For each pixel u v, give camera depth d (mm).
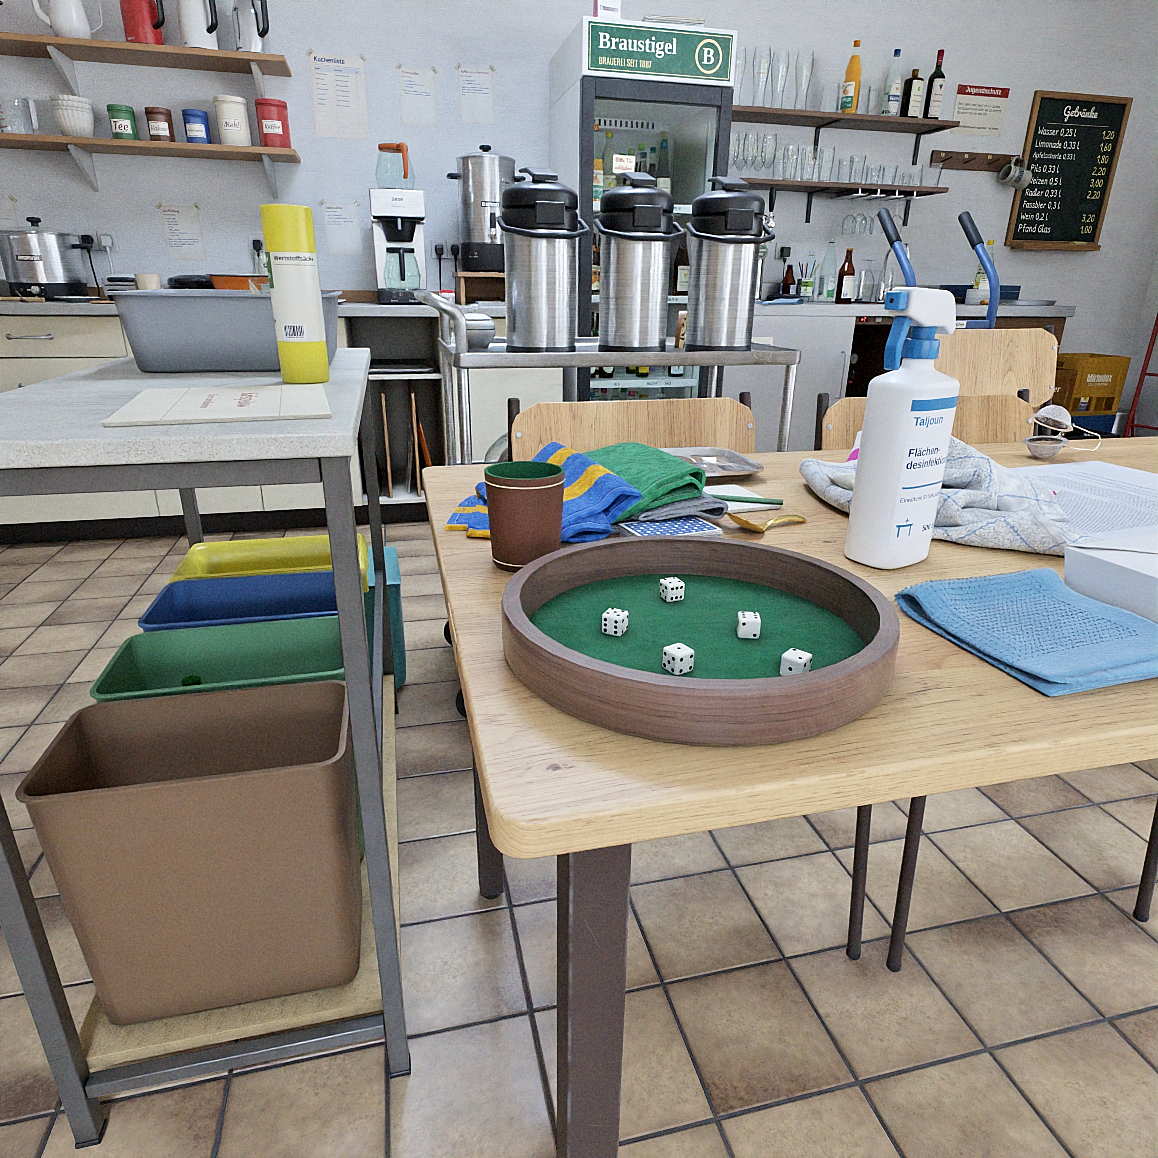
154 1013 949
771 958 1193
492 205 3104
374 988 1003
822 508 912
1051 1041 1069
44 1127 944
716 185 3008
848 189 3624
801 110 3392
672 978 1156
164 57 2840
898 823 1498
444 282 3497
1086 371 4178
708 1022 1088
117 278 2813
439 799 1548
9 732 1757
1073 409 4292
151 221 3145
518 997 1122
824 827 1483
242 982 962
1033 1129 957
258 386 937
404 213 2962
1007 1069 1029
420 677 2025
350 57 3109
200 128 2935
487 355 1507
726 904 1296
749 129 3580
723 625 573
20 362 2719
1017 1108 981
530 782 403
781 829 1476
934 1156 925
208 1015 964
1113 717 473
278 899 925
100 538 3057
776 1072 1021
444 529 815
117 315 2756
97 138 2815
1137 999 1134
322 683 1037
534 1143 933
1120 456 1221
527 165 3407
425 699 1918
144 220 3138
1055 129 3927
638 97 2829
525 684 490
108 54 2814
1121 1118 971
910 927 1254
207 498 3034
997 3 3649
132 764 1012
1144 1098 996
